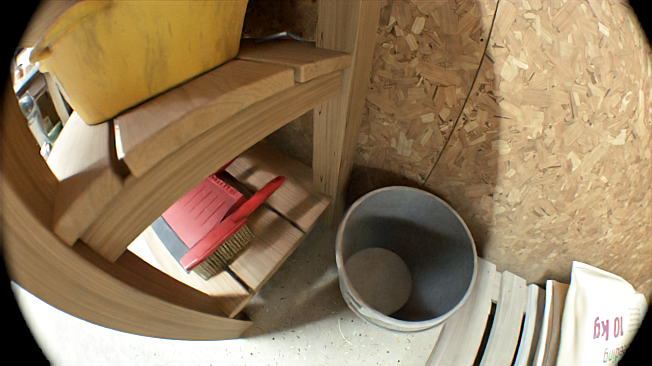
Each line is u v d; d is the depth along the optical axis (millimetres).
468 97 261
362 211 384
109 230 74
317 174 451
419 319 237
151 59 95
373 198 379
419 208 404
